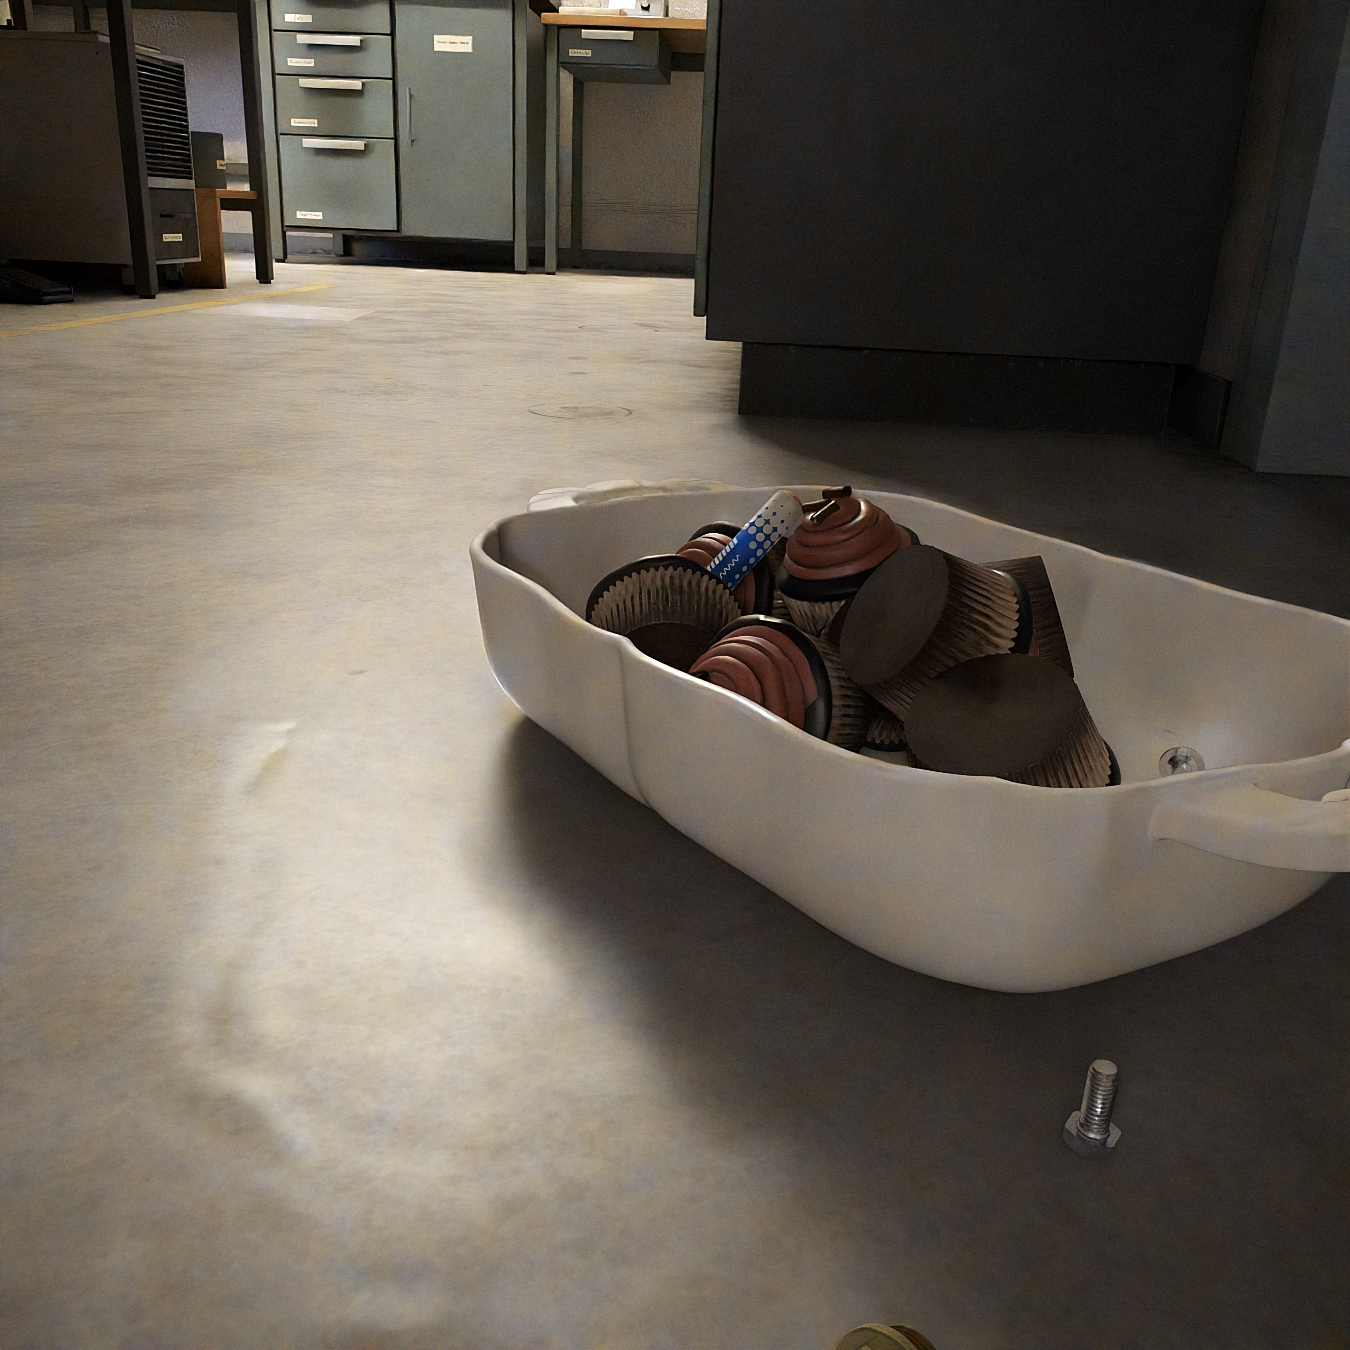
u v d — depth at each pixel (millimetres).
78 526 808
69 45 2441
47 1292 247
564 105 4542
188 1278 252
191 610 655
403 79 3915
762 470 1087
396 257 4759
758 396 1378
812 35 1243
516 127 3947
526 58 3878
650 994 350
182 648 600
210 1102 301
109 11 2350
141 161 2450
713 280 1330
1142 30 1221
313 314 2353
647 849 430
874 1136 300
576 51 3914
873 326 1335
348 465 1030
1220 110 1241
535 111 4280
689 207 4631
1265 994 363
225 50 4559
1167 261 1292
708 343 2150
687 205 4629
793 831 346
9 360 1556
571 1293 252
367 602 681
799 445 1215
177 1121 294
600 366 1764
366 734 513
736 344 2155
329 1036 327
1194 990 364
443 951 366
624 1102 307
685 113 4522
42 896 385
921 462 1156
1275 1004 359
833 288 1324
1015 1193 284
